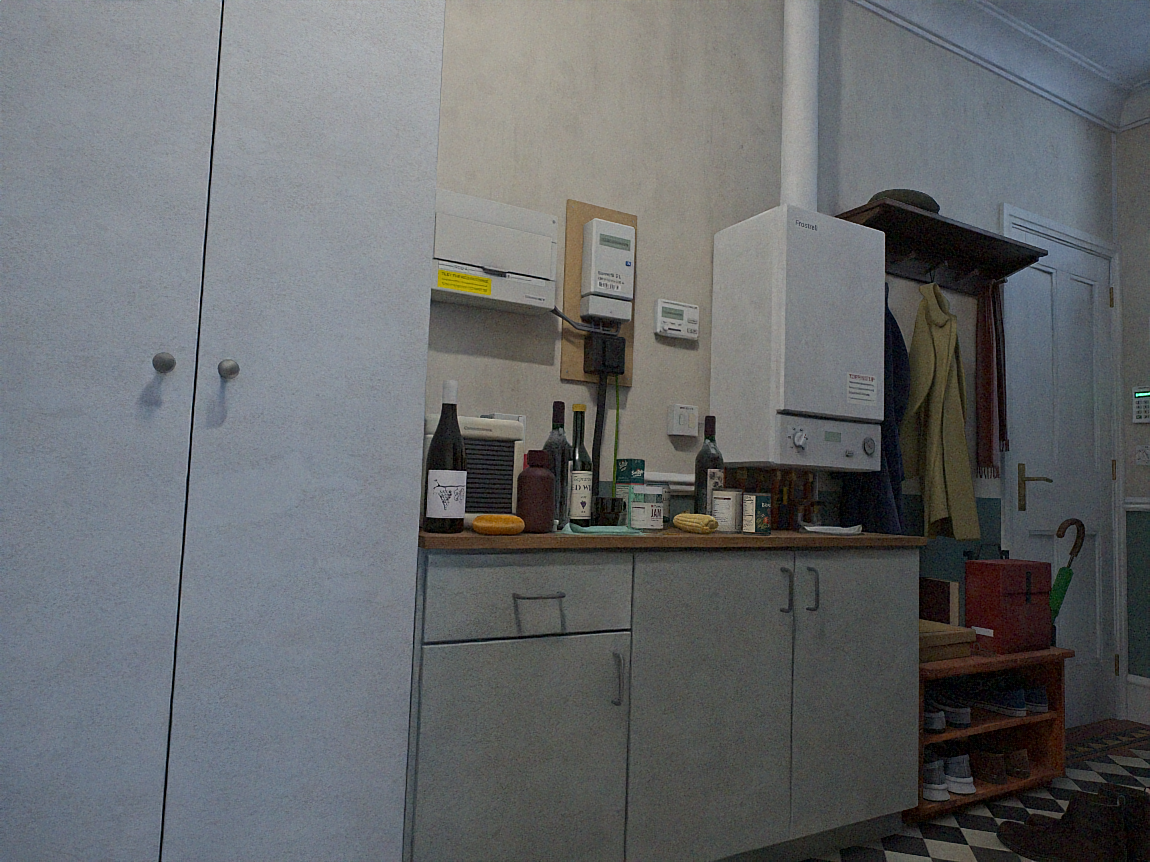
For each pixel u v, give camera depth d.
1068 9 2.771
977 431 2.790
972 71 2.899
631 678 1.569
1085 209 3.256
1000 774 2.249
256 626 1.118
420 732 1.345
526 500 1.543
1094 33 2.906
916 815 2.102
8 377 0.986
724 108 2.273
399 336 1.244
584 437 1.983
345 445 1.193
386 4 1.258
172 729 1.059
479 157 1.872
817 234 2.020
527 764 1.443
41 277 1.008
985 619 2.331
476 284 1.739
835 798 1.836
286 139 1.170
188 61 1.108
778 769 1.751
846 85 2.544
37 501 0.995
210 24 1.124
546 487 1.548
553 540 1.477
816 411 1.988
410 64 1.274
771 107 2.369
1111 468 3.269
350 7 1.228
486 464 1.575
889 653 1.954
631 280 1.988
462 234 1.724
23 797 0.974
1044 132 3.126
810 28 2.185
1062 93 3.151
